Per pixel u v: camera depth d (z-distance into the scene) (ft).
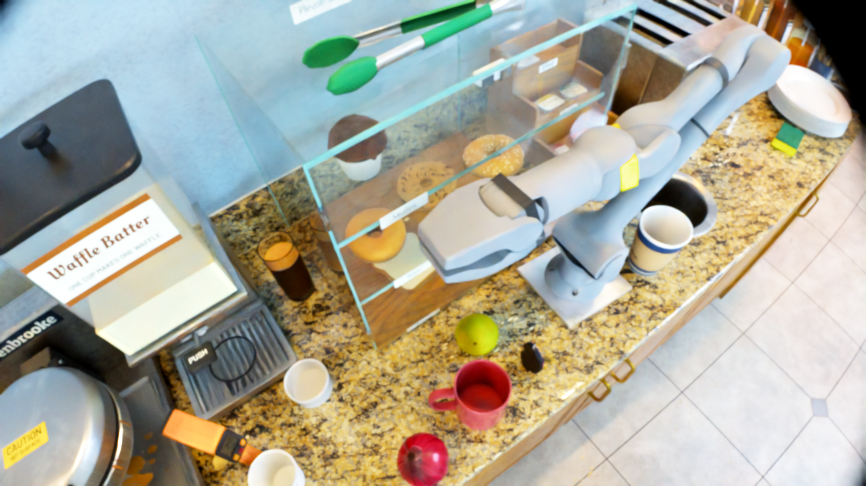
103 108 1.476
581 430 4.975
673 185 2.930
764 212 2.649
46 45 1.583
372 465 2.175
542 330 2.431
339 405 2.352
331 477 2.168
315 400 2.281
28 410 1.716
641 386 5.135
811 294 5.405
